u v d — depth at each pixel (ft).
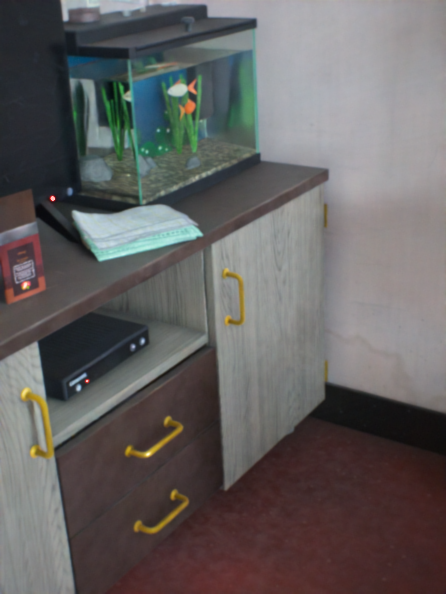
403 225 5.750
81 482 4.331
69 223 4.789
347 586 5.038
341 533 5.469
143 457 4.558
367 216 5.879
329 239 6.113
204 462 5.257
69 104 4.835
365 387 6.385
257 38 5.871
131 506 4.720
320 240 5.962
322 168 5.825
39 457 4.044
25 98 4.561
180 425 4.782
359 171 5.793
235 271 5.144
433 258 5.711
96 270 4.372
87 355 4.655
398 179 5.654
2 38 4.360
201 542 5.462
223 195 5.392
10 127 4.514
